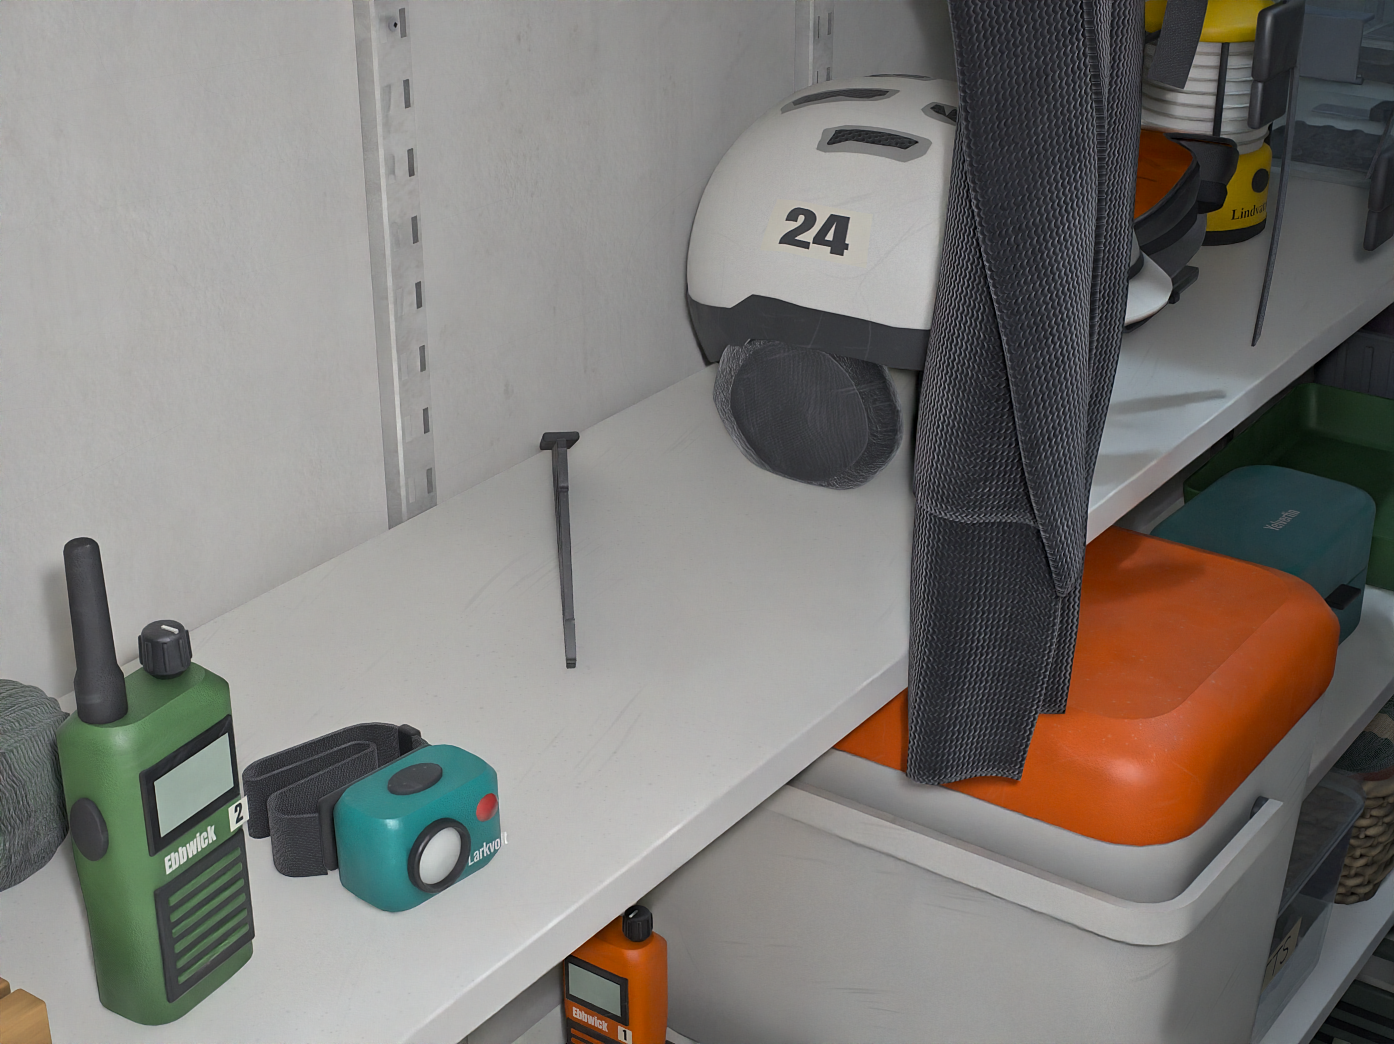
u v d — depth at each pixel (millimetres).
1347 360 2054
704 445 1138
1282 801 1132
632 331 1196
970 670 889
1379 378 2042
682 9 1160
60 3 830
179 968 693
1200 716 1018
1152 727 1005
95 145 860
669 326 1224
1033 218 771
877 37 1332
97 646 649
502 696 898
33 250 848
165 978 690
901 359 1036
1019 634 887
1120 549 1172
